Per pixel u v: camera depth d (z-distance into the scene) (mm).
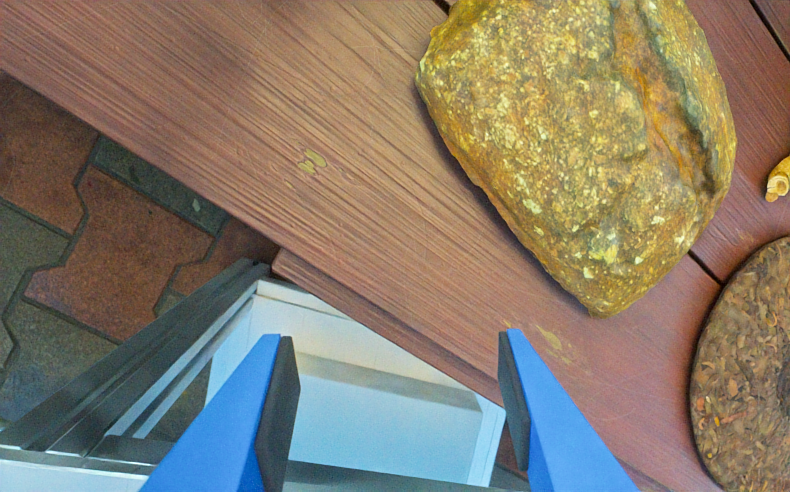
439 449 894
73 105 235
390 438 854
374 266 304
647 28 263
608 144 262
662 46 262
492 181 276
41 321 813
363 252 300
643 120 260
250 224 274
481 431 1023
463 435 907
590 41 248
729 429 432
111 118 241
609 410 399
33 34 224
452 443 902
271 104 266
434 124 300
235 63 256
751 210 412
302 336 848
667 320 402
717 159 305
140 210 832
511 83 250
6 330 798
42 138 766
